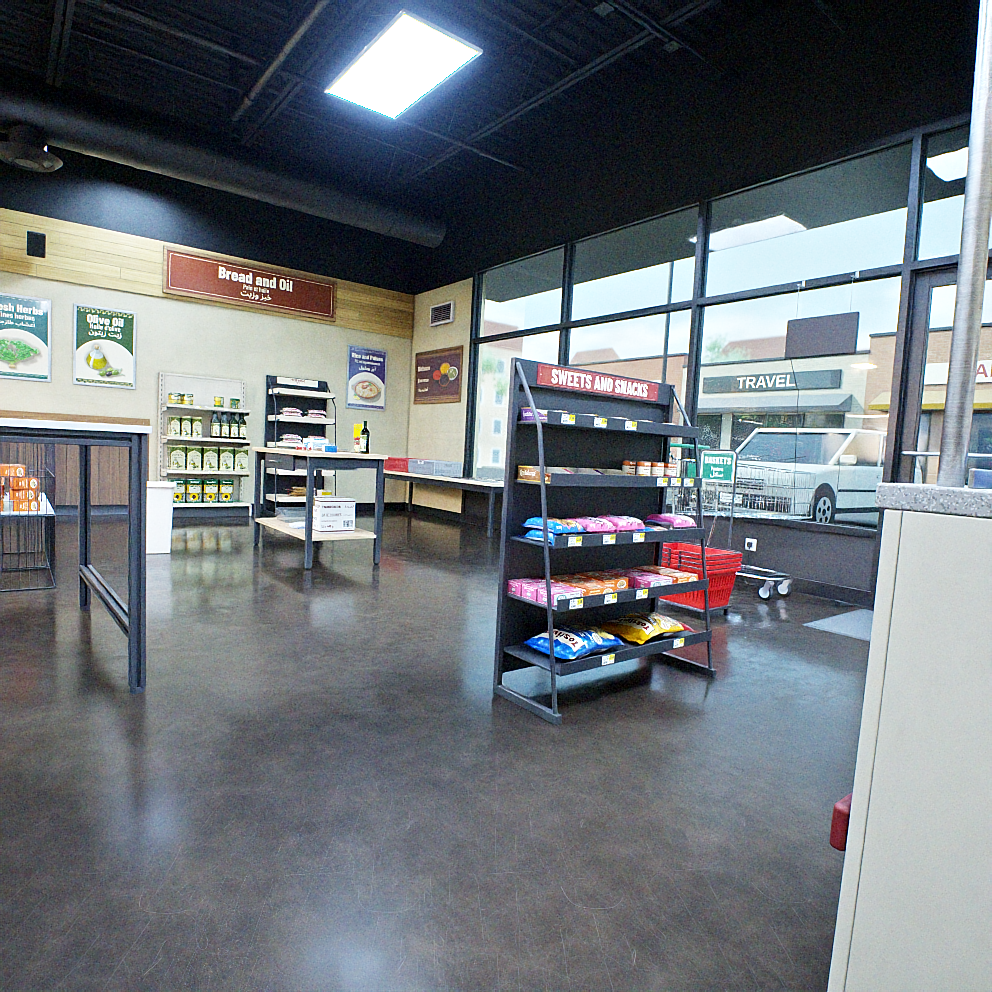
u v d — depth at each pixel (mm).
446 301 7937
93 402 6428
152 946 1062
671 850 1418
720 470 3768
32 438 1856
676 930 1171
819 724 2162
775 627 3447
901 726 720
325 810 1503
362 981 1021
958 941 673
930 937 694
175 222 6716
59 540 4901
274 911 1164
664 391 2720
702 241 5050
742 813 1583
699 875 1334
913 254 3872
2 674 2195
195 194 6805
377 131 6713
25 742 1730
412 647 2775
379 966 1053
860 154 4109
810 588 4383
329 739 1868
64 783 1542
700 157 5035
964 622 671
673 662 2741
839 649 3083
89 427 1939
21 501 3328
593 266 7534
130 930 1094
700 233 5047
